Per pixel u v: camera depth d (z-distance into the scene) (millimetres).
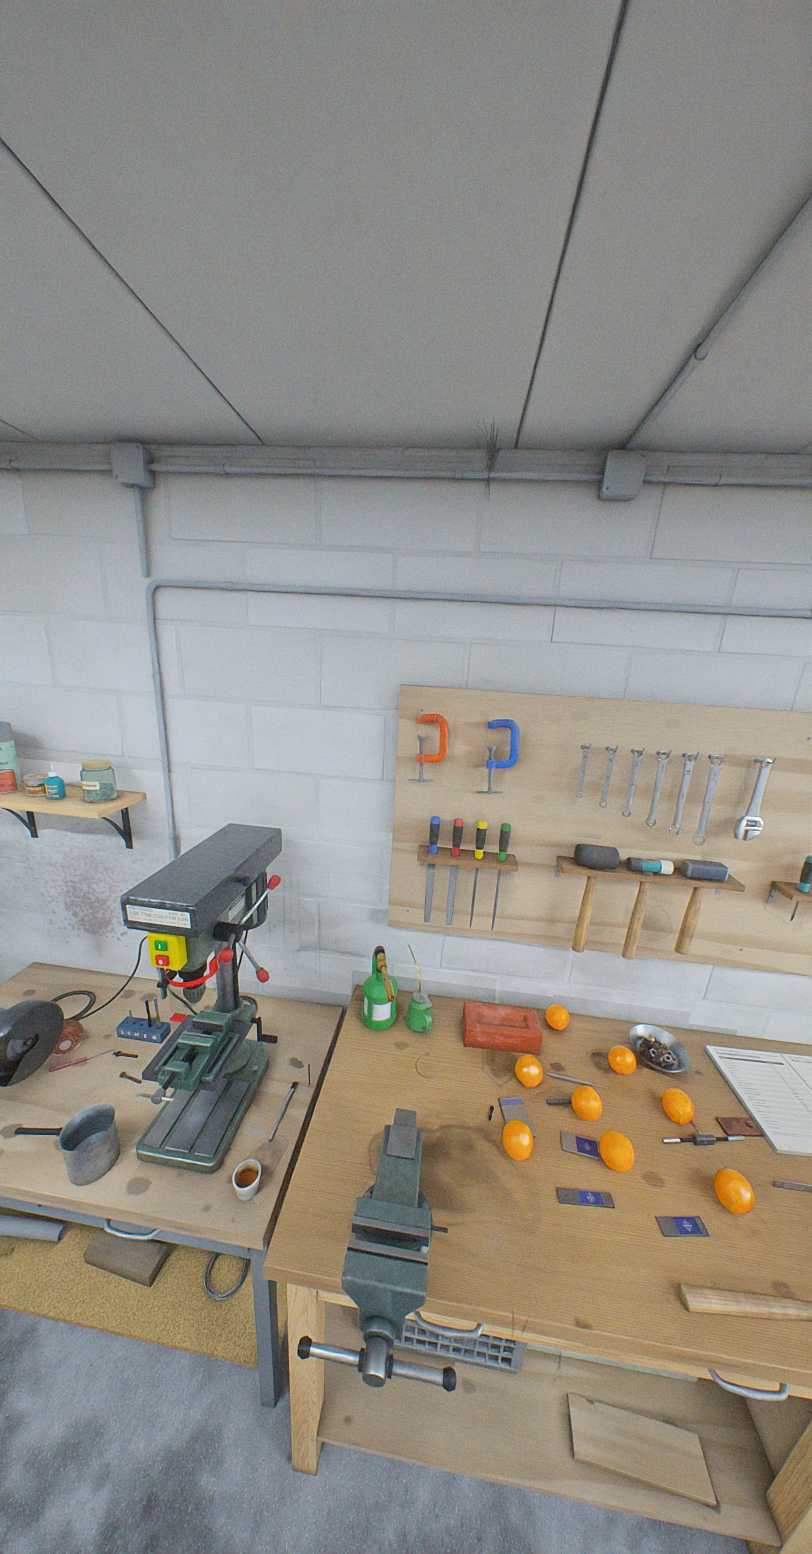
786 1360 646
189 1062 949
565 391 744
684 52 333
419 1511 960
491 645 1059
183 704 1195
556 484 955
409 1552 913
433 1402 1006
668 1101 994
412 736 1101
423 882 1207
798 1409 894
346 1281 595
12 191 470
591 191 434
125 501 1072
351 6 321
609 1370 1069
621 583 991
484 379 727
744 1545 939
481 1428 974
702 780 1045
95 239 521
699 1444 958
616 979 1263
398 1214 670
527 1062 1056
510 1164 890
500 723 1037
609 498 940
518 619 1037
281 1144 988
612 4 312
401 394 782
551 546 988
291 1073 1161
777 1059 1167
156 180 451
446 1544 924
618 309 572
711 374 680
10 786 1196
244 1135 1002
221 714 1190
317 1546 913
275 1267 716
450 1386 560
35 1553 885
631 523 958
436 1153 902
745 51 330
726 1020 1256
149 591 1105
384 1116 971
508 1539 933
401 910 1239
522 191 439
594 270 519
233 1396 1098
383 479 993
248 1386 1116
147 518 1076
